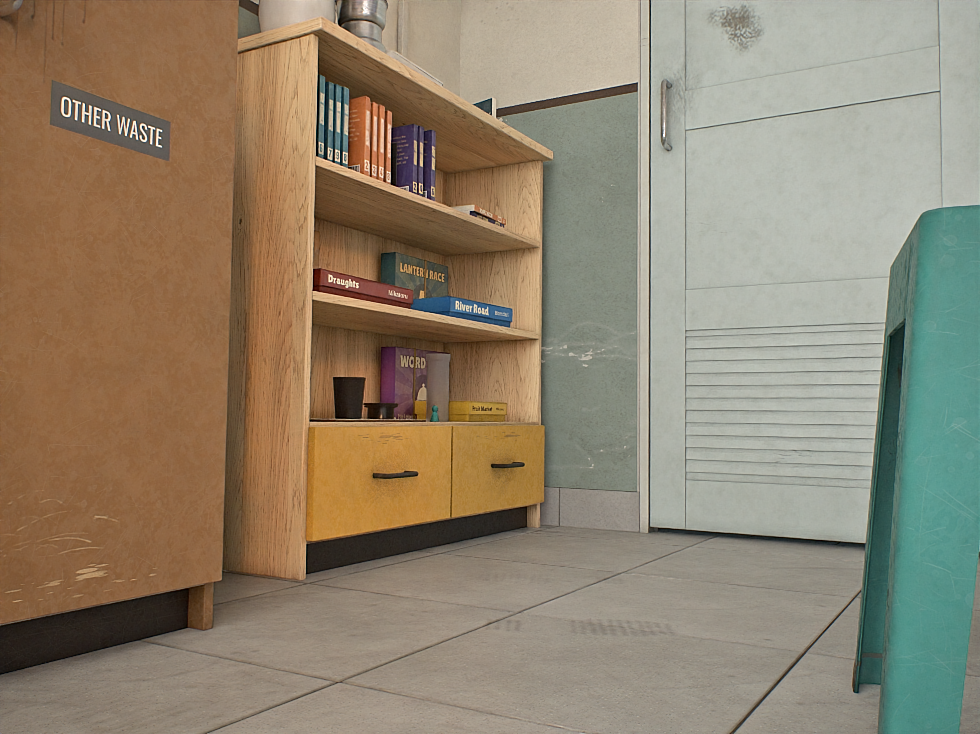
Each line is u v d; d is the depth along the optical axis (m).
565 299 2.367
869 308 1.986
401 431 1.758
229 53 1.201
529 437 2.222
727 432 2.132
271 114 1.622
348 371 2.104
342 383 1.821
